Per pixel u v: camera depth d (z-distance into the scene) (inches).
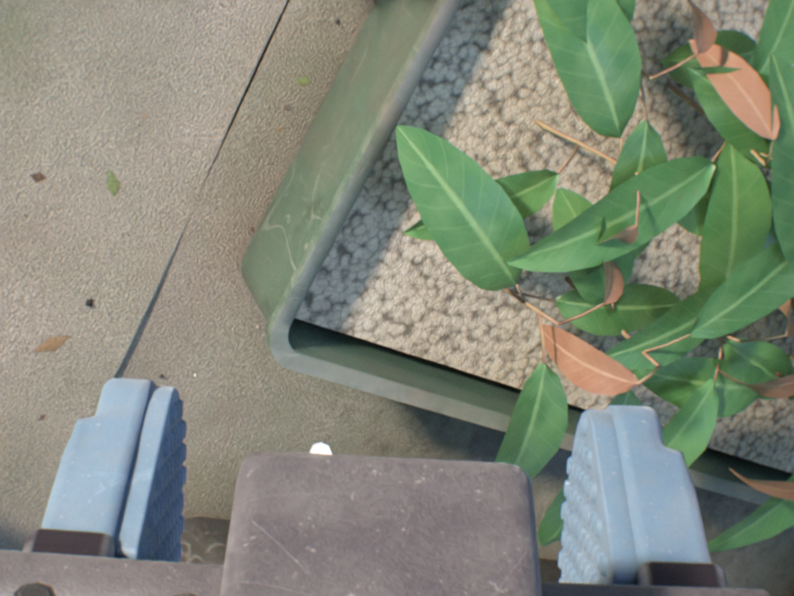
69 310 29.04
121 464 9.44
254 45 28.50
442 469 7.57
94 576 8.19
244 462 7.63
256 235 29.68
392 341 30.05
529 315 31.20
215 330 30.64
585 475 10.09
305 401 32.27
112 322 29.50
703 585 8.67
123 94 27.77
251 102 28.83
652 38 29.60
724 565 40.10
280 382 31.81
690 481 9.60
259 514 7.23
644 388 33.33
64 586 8.11
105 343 29.63
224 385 31.28
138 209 28.77
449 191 26.61
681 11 29.61
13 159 27.37
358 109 28.16
